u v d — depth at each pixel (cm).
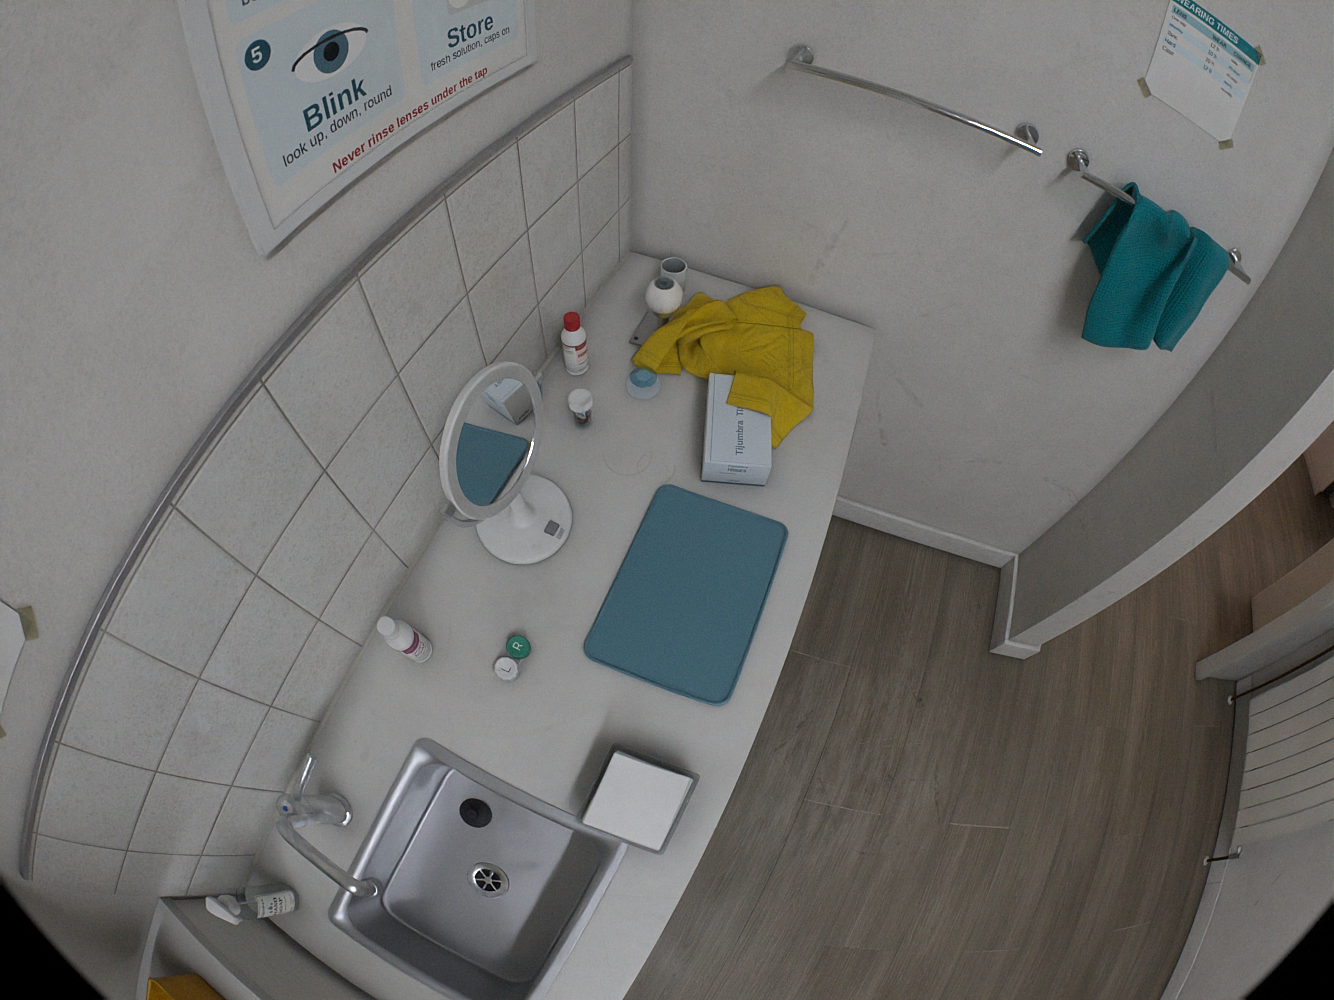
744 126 93.6
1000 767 112.4
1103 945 55.4
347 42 35.5
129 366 26.3
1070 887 77.7
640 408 96.8
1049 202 77.4
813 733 125.2
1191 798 83.5
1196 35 41.2
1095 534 107.6
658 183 109.9
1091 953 55.0
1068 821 94.8
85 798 14.4
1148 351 84.7
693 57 86.7
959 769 114.1
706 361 99.8
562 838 60.7
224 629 39.0
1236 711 99.5
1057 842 90.8
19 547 15.3
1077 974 50.5
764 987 72.8
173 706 30.4
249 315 38.3
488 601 73.6
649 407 97.0
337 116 38.7
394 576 71.4
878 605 149.5
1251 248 56.8
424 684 64.2
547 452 90.2
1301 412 44.2
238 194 32.0
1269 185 47.3
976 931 76.0
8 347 14.3
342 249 47.6
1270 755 63.0
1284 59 31.2
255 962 20.4
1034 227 82.2
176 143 24.8
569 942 41.3
